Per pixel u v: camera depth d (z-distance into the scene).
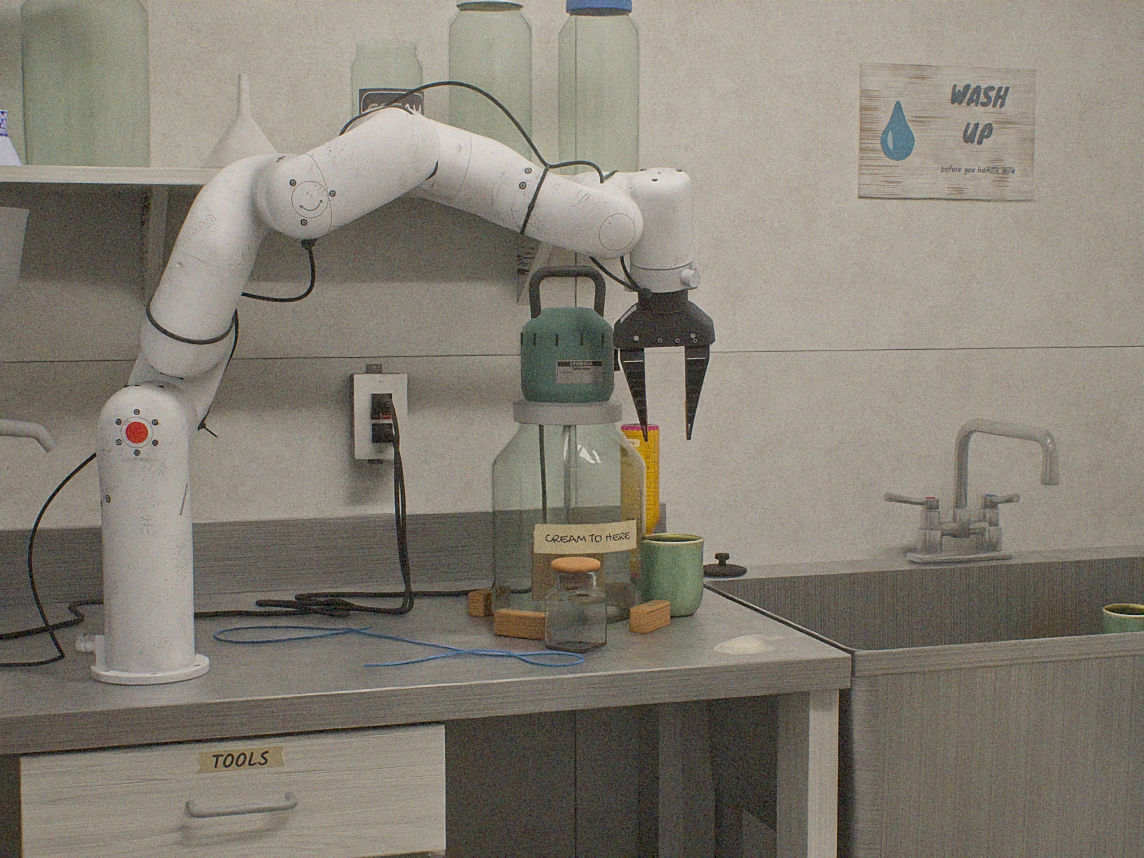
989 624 2.597
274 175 1.766
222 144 2.161
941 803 2.040
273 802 1.762
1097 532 2.777
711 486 2.570
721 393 2.562
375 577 2.413
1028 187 2.682
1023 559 2.639
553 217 1.882
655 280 1.999
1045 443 2.388
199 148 2.308
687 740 2.593
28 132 2.242
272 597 2.326
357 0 2.354
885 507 2.660
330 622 2.156
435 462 2.441
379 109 1.823
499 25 2.416
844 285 2.607
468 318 2.438
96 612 2.221
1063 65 2.687
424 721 1.826
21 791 1.719
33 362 2.268
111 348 2.296
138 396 1.811
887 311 2.633
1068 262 2.720
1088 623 2.648
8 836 2.309
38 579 2.278
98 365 2.293
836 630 2.521
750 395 2.577
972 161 2.649
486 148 1.894
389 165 1.786
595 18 2.457
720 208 2.537
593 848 2.562
